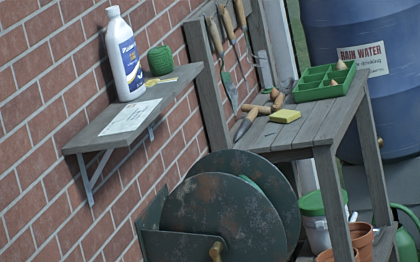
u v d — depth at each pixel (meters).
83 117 2.852
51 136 2.682
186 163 3.477
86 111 2.872
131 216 3.053
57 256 2.640
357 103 3.972
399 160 4.502
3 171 2.458
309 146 3.526
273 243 2.986
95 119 2.895
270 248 2.993
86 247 2.783
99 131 2.773
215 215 3.013
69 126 2.775
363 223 3.975
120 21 2.951
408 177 4.548
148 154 3.211
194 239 3.034
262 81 4.244
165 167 3.317
